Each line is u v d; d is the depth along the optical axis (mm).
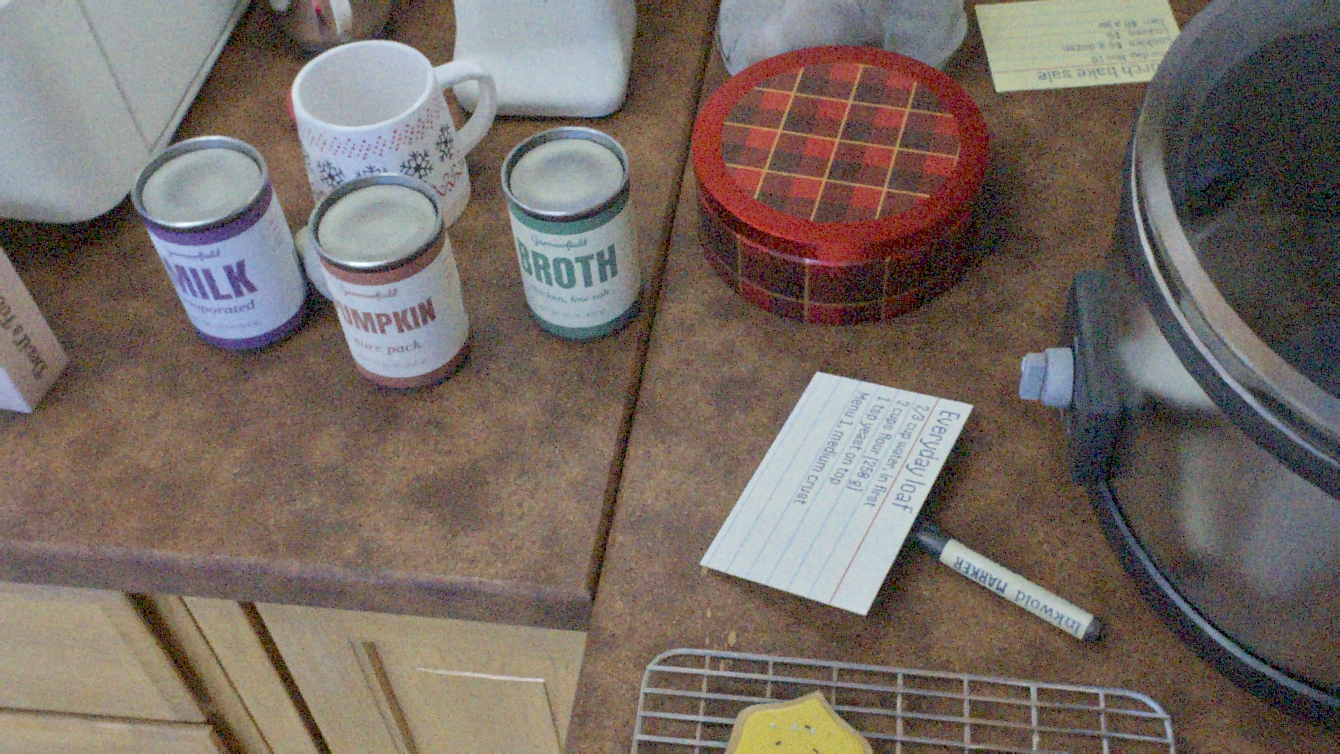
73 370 893
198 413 867
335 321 911
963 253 901
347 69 950
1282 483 609
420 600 798
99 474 840
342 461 838
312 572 793
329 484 828
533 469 829
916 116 905
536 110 1022
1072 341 774
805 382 863
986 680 714
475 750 1028
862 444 815
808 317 888
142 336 909
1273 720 714
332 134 888
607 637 756
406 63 945
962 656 741
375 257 796
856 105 915
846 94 922
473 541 798
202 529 812
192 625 926
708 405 854
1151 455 695
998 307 896
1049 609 743
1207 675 730
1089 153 983
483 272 934
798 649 747
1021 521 792
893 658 741
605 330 885
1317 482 589
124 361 896
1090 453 745
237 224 823
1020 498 802
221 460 843
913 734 714
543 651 902
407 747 1045
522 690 948
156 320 917
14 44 844
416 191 830
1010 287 906
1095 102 1017
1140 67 1037
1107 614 753
